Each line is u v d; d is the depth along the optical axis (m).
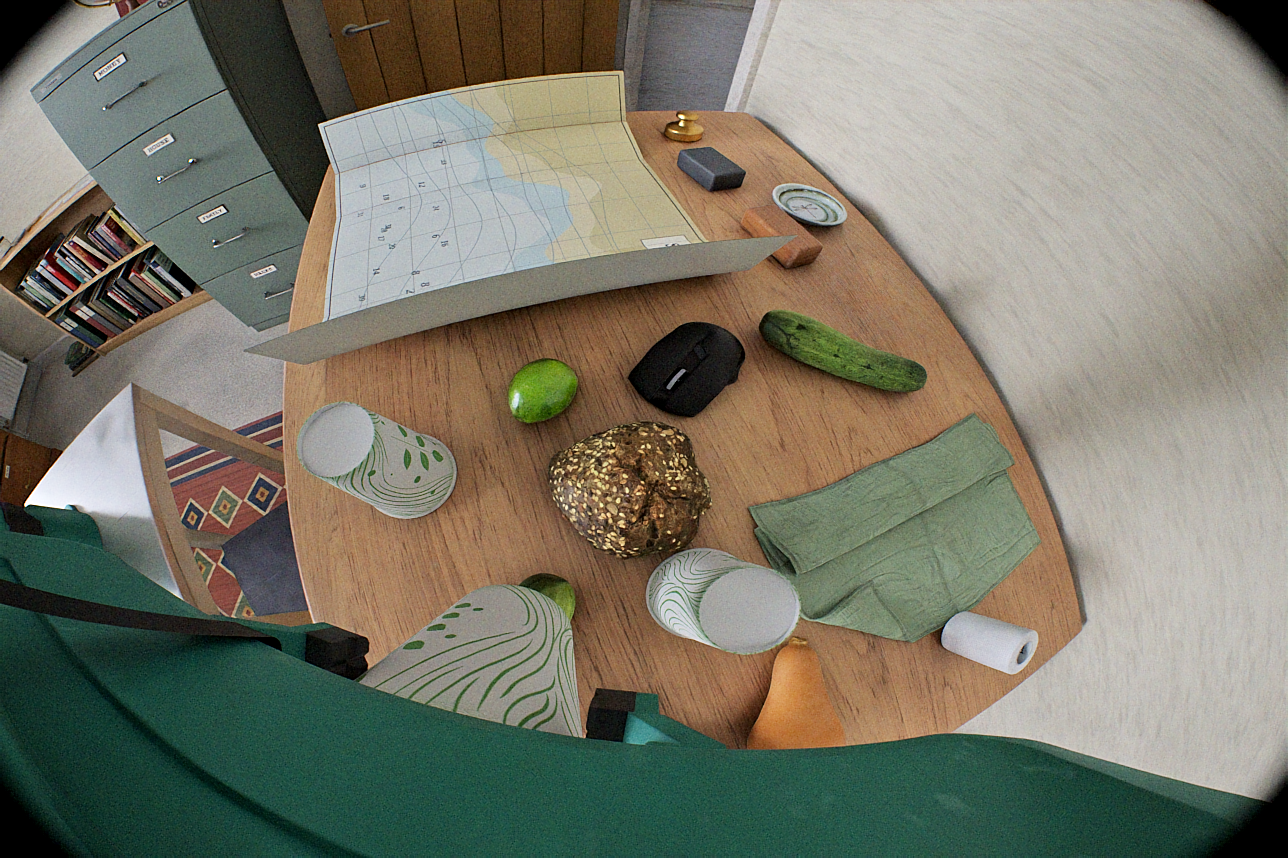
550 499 0.317
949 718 0.264
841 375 0.364
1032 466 0.369
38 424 0.896
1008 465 0.348
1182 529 0.201
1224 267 0.117
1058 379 0.330
